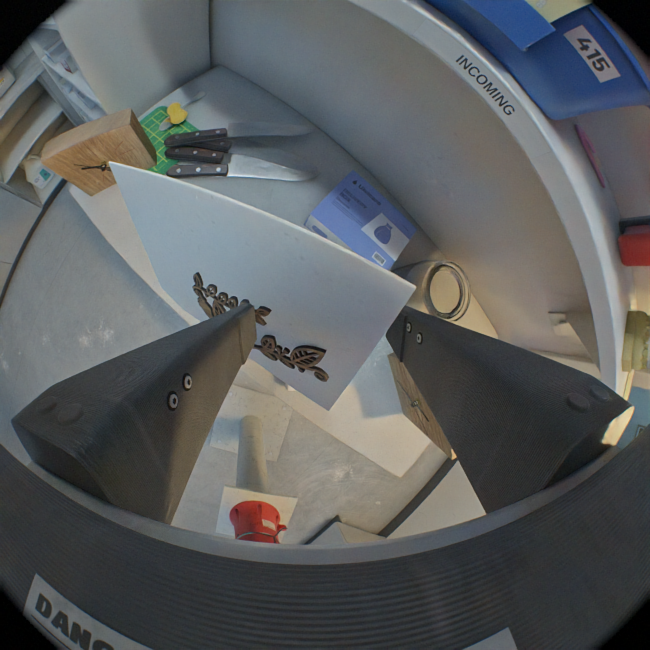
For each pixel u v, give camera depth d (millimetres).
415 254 506
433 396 59
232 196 397
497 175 274
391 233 419
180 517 1209
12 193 405
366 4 57
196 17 166
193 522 1236
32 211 642
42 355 885
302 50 250
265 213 62
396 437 527
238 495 607
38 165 525
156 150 336
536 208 263
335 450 1474
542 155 86
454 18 51
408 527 1519
